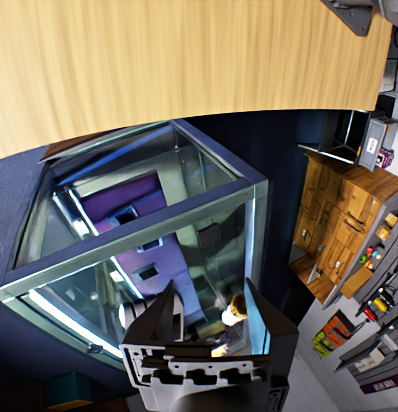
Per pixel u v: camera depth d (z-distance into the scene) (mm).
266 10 184
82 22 135
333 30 223
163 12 155
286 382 134
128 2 139
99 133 707
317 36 222
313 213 1912
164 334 159
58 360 2138
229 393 109
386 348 1819
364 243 1419
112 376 3029
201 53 192
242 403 105
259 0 175
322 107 297
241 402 106
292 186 1988
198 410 98
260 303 160
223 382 107
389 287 1680
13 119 153
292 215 2281
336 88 285
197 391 110
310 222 1998
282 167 1780
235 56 206
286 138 1611
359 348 2286
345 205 1513
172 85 201
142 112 205
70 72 155
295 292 3644
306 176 1825
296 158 1790
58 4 117
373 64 285
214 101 229
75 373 2429
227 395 107
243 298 534
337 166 1553
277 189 1917
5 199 993
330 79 271
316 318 3219
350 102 315
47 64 143
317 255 2057
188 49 185
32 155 952
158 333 144
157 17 157
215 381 110
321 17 206
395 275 1591
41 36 127
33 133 169
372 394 2164
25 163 954
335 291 1912
